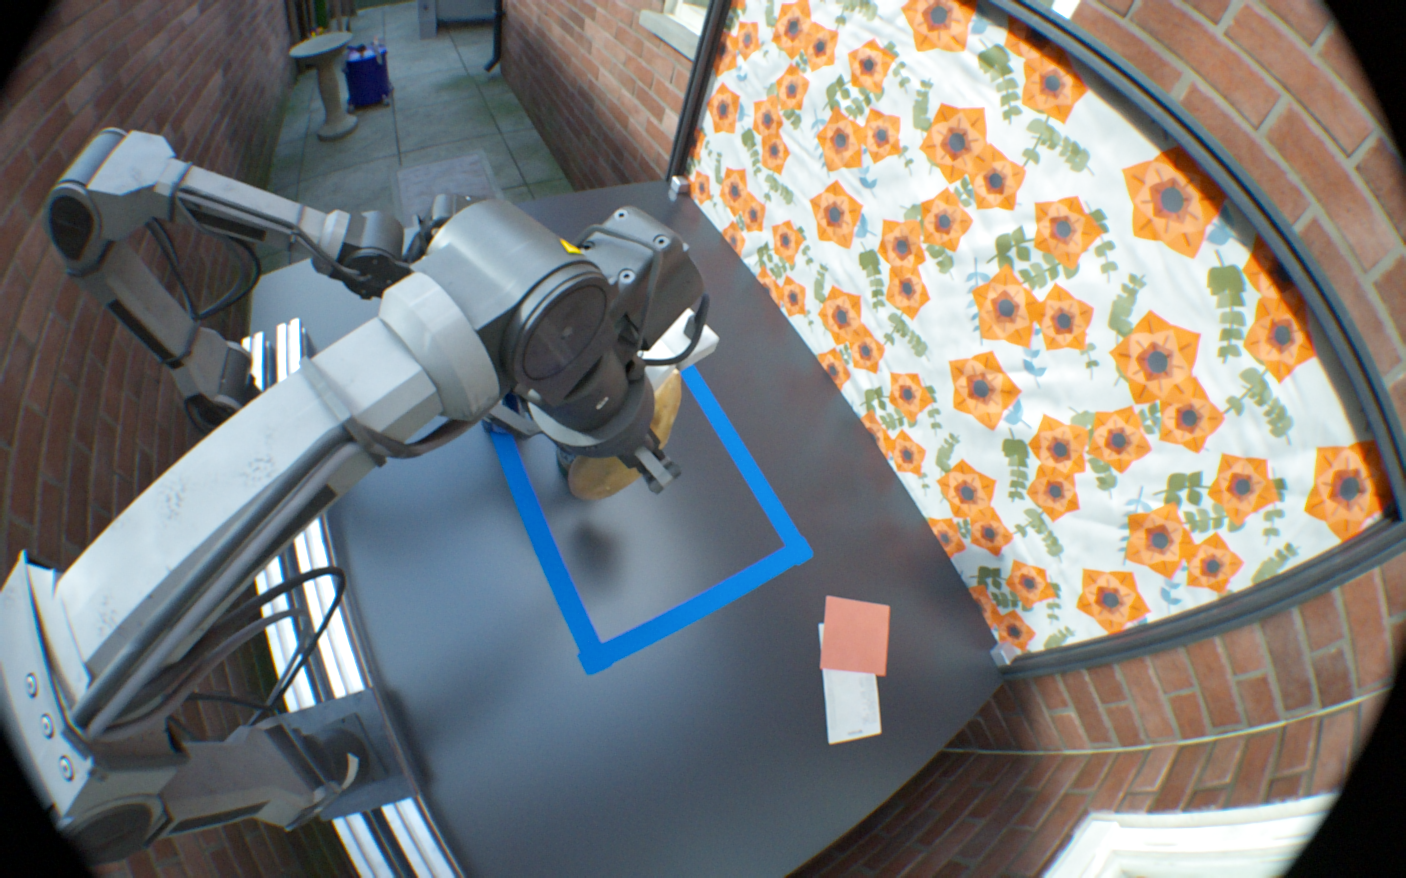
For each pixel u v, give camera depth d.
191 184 0.211
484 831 0.373
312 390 0.121
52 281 0.384
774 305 0.870
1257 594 0.240
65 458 0.401
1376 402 0.117
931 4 0.398
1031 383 0.487
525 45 2.262
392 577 0.497
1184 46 0.272
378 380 0.130
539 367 0.176
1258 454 0.251
